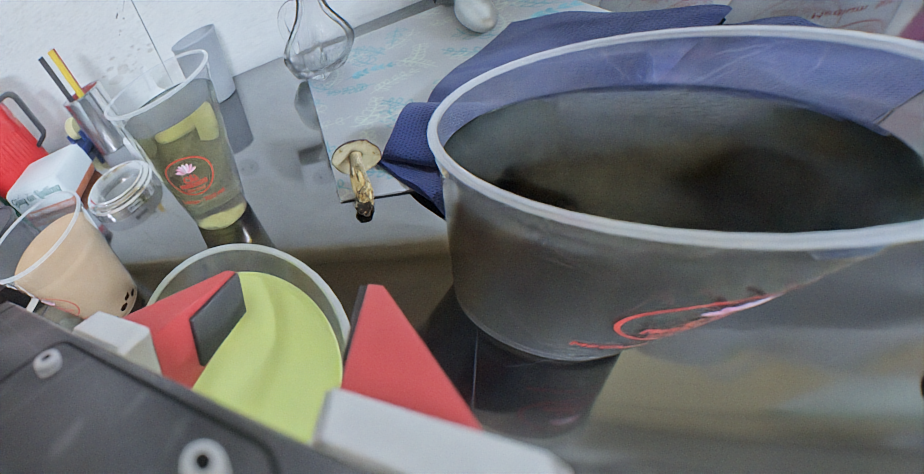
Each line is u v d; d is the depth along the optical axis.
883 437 0.078
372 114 0.289
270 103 0.408
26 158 0.612
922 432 0.074
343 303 0.187
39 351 0.057
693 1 0.203
